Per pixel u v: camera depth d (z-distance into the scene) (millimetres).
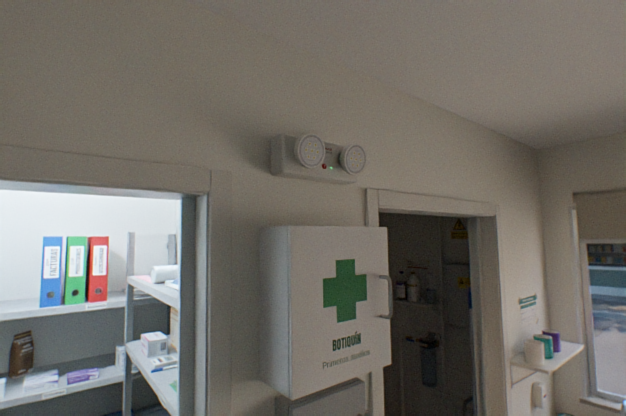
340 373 764
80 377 1536
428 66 1050
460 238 2418
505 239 1668
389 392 2855
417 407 2634
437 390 2507
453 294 2336
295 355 693
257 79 846
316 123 956
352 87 1061
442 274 2520
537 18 819
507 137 1787
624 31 868
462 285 2287
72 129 596
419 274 2676
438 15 806
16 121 548
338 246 791
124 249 2045
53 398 1776
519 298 1718
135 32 674
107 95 635
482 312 1596
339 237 795
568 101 1329
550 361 1556
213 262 726
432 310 2572
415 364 2667
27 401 1395
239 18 809
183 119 722
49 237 1508
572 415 1812
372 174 1086
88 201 1948
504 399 1525
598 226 1769
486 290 1612
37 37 574
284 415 767
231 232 758
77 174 585
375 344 842
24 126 554
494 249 1591
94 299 1595
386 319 875
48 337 1785
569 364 1878
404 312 2773
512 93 1252
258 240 812
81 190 643
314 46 934
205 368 705
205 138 749
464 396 2343
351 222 1010
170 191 690
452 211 1364
